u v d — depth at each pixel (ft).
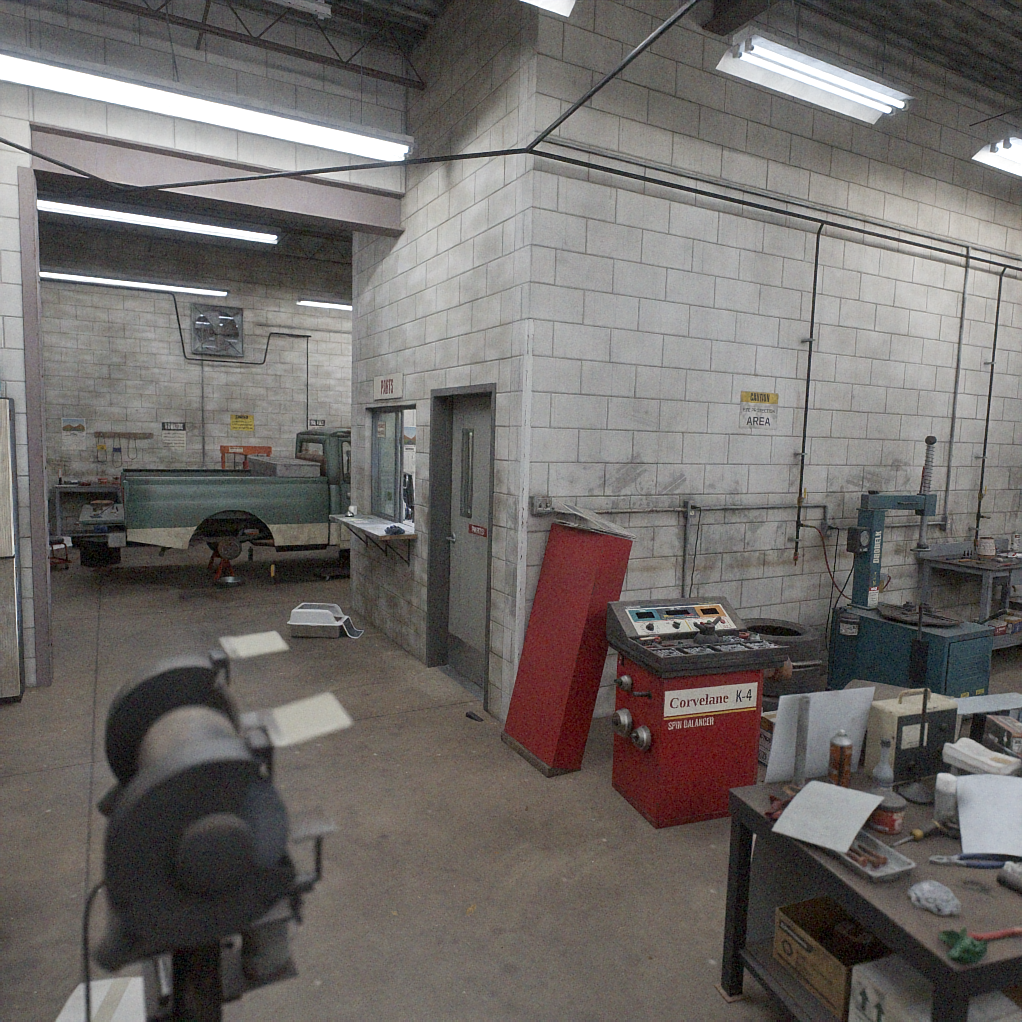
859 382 18.227
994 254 20.338
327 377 40.569
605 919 8.983
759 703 11.600
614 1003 7.651
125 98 13.940
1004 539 21.742
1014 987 6.942
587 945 8.513
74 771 12.399
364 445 22.649
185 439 37.488
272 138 17.449
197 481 25.811
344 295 40.550
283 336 39.248
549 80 13.373
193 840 3.008
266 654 19.127
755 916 8.300
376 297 21.332
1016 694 8.979
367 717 15.110
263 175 14.652
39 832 10.526
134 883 2.965
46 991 7.590
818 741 7.904
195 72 16.539
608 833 10.940
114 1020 6.432
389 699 16.164
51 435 34.733
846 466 18.332
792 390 17.150
